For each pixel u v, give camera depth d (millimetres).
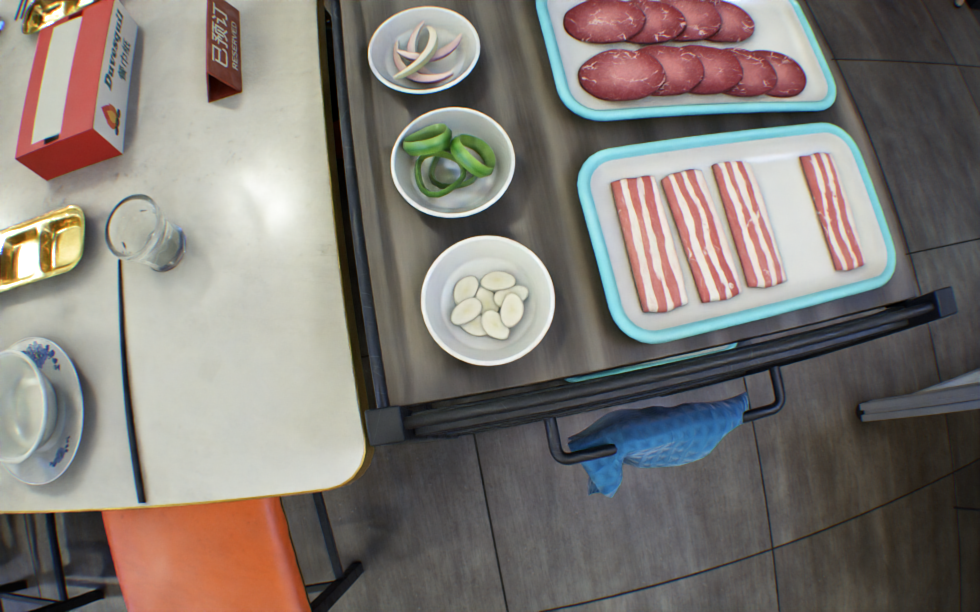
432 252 419
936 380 1248
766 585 1154
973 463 1197
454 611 1153
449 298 405
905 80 1440
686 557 1174
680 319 400
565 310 410
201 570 748
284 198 545
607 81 438
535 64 452
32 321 520
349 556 1177
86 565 1153
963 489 1183
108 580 1147
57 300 524
